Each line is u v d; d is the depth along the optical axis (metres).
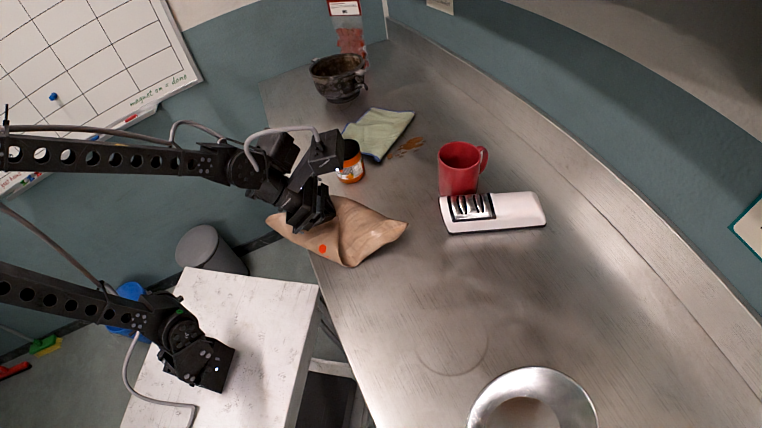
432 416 0.408
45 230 1.074
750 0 0.201
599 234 0.548
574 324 0.455
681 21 0.289
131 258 1.427
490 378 0.430
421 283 0.545
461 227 0.579
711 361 0.358
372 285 0.555
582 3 0.422
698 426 0.309
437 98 0.890
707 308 0.379
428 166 0.718
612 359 0.407
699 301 0.393
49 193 0.989
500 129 0.771
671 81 0.344
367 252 0.573
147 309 0.379
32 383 1.321
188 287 0.647
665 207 0.435
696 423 0.312
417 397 0.429
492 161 0.703
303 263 1.685
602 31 0.416
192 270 0.676
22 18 0.580
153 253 1.476
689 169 0.369
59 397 1.266
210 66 1.021
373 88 0.971
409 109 0.870
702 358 0.366
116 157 0.309
